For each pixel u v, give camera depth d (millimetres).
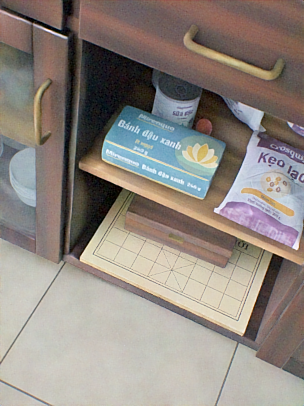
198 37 683
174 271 1185
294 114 704
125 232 1225
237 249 1239
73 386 1137
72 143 936
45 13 749
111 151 968
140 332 1222
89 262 1172
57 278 1270
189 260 1206
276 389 1191
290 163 1003
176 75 733
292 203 945
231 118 1101
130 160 967
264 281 1216
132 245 1208
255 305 1179
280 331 1037
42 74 827
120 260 1183
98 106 964
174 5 666
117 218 1244
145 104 1092
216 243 1162
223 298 1164
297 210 945
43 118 892
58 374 1147
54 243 1138
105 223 1232
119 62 975
